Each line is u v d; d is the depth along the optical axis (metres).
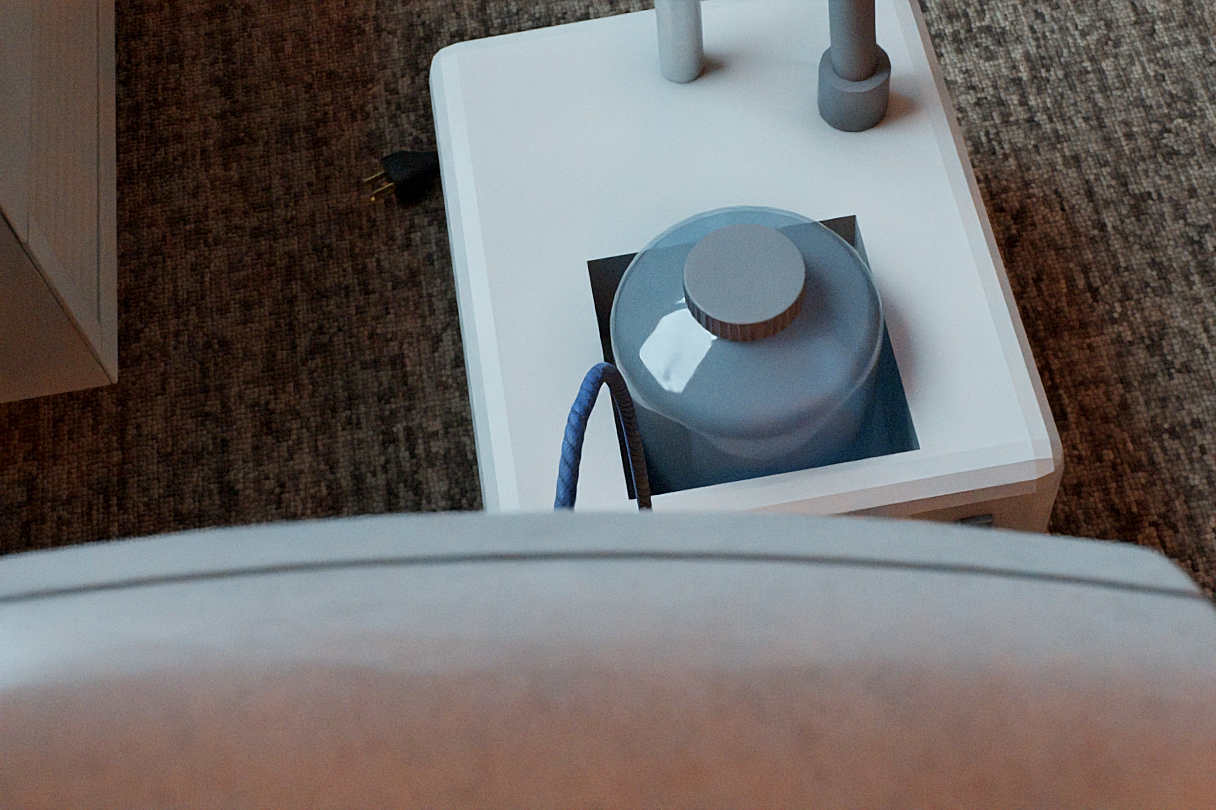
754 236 0.861
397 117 1.273
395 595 0.075
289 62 1.308
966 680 0.073
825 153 0.975
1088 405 1.109
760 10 1.032
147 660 0.073
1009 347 0.905
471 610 0.074
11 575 0.080
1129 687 0.074
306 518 1.114
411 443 1.135
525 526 0.081
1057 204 1.188
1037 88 1.239
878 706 0.072
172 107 1.295
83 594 0.077
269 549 0.080
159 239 1.235
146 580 0.078
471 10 1.319
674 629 0.073
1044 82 1.241
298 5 1.336
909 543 0.081
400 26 1.317
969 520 0.896
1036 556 0.082
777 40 1.019
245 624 0.074
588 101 1.008
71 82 1.049
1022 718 0.073
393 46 1.308
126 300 1.211
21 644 0.074
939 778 0.072
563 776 0.071
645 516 0.083
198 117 1.289
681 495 0.876
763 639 0.073
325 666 0.072
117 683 0.072
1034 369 0.905
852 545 0.080
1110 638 0.076
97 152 1.087
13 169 0.907
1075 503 1.076
